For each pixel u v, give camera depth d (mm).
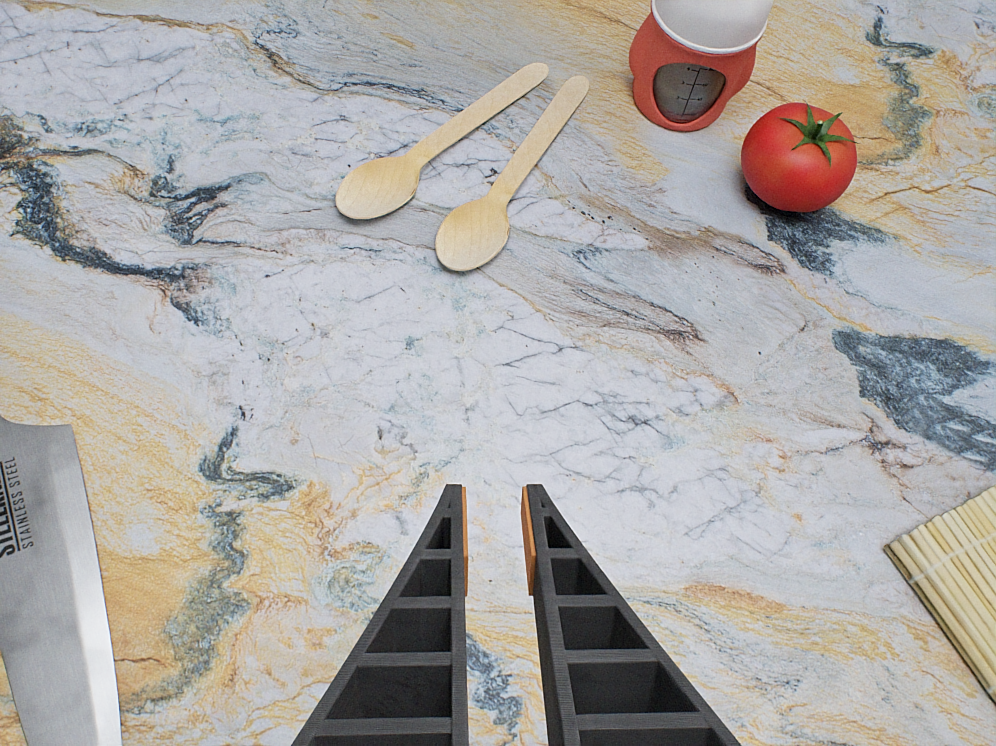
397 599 176
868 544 386
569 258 440
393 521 372
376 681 163
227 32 488
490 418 397
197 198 436
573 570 193
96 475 369
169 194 436
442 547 207
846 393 420
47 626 337
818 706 353
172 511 365
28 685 327
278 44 487
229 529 364
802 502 393
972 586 370
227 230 430
